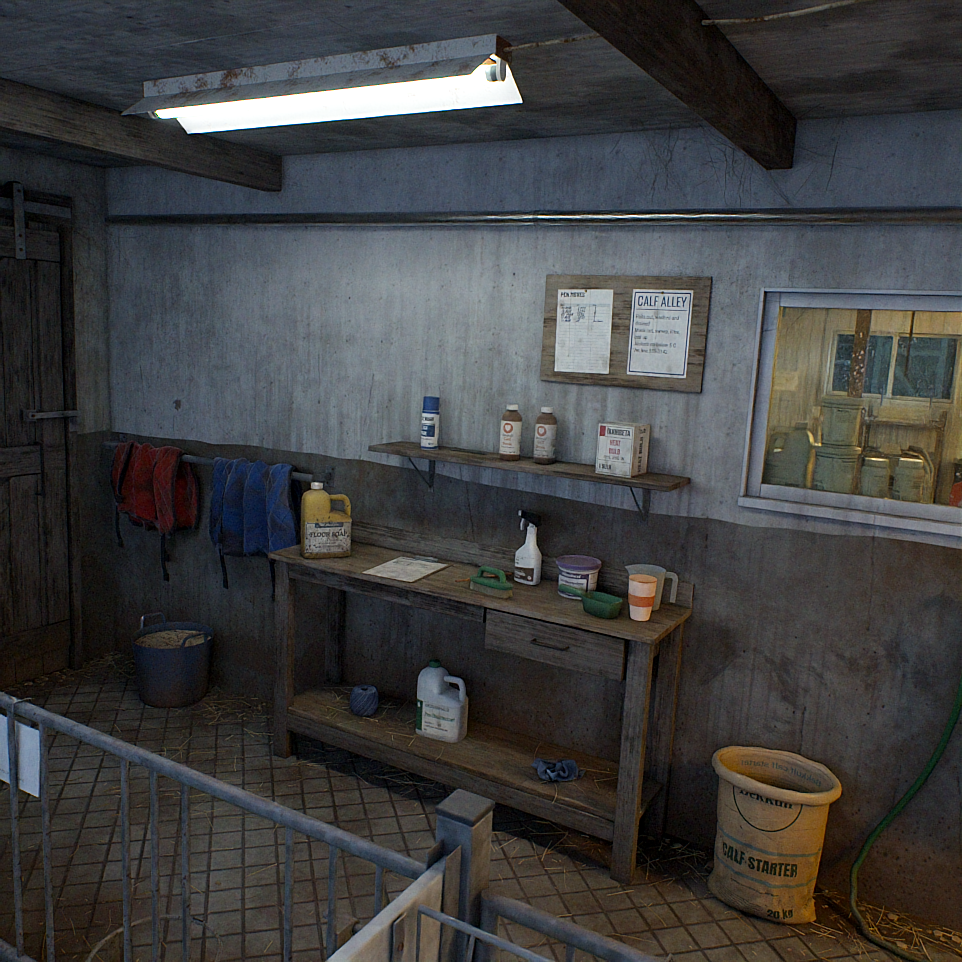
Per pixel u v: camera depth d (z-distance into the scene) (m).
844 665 2.843
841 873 2.927
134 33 2.209
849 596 2.810
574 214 3.032
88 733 1.653
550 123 2.922
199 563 4.297
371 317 3.613
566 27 2.004
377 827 3.169
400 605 3.713
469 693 3.590
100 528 4.535
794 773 2.883
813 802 2.641
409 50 2.191
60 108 2.868
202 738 3.772
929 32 1.917
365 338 3.640
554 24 1.989
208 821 3.153
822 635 2.866
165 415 4.295
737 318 2.883
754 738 3.020
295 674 4.064
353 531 3.764
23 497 4.097
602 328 3.106
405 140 3.306
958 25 1.867
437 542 3.553
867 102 2.483
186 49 2.319
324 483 3.841
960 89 2.317
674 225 2.949
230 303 3.993
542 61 2.262
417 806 3.322
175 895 2.741
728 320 2.898
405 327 3.535
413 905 1.130
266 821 3.172
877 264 2.658
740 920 2.759
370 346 3.633
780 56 2.126
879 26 1.897
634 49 1.690
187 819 1.549
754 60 2.165
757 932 2.707
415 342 3.520
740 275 2.862
